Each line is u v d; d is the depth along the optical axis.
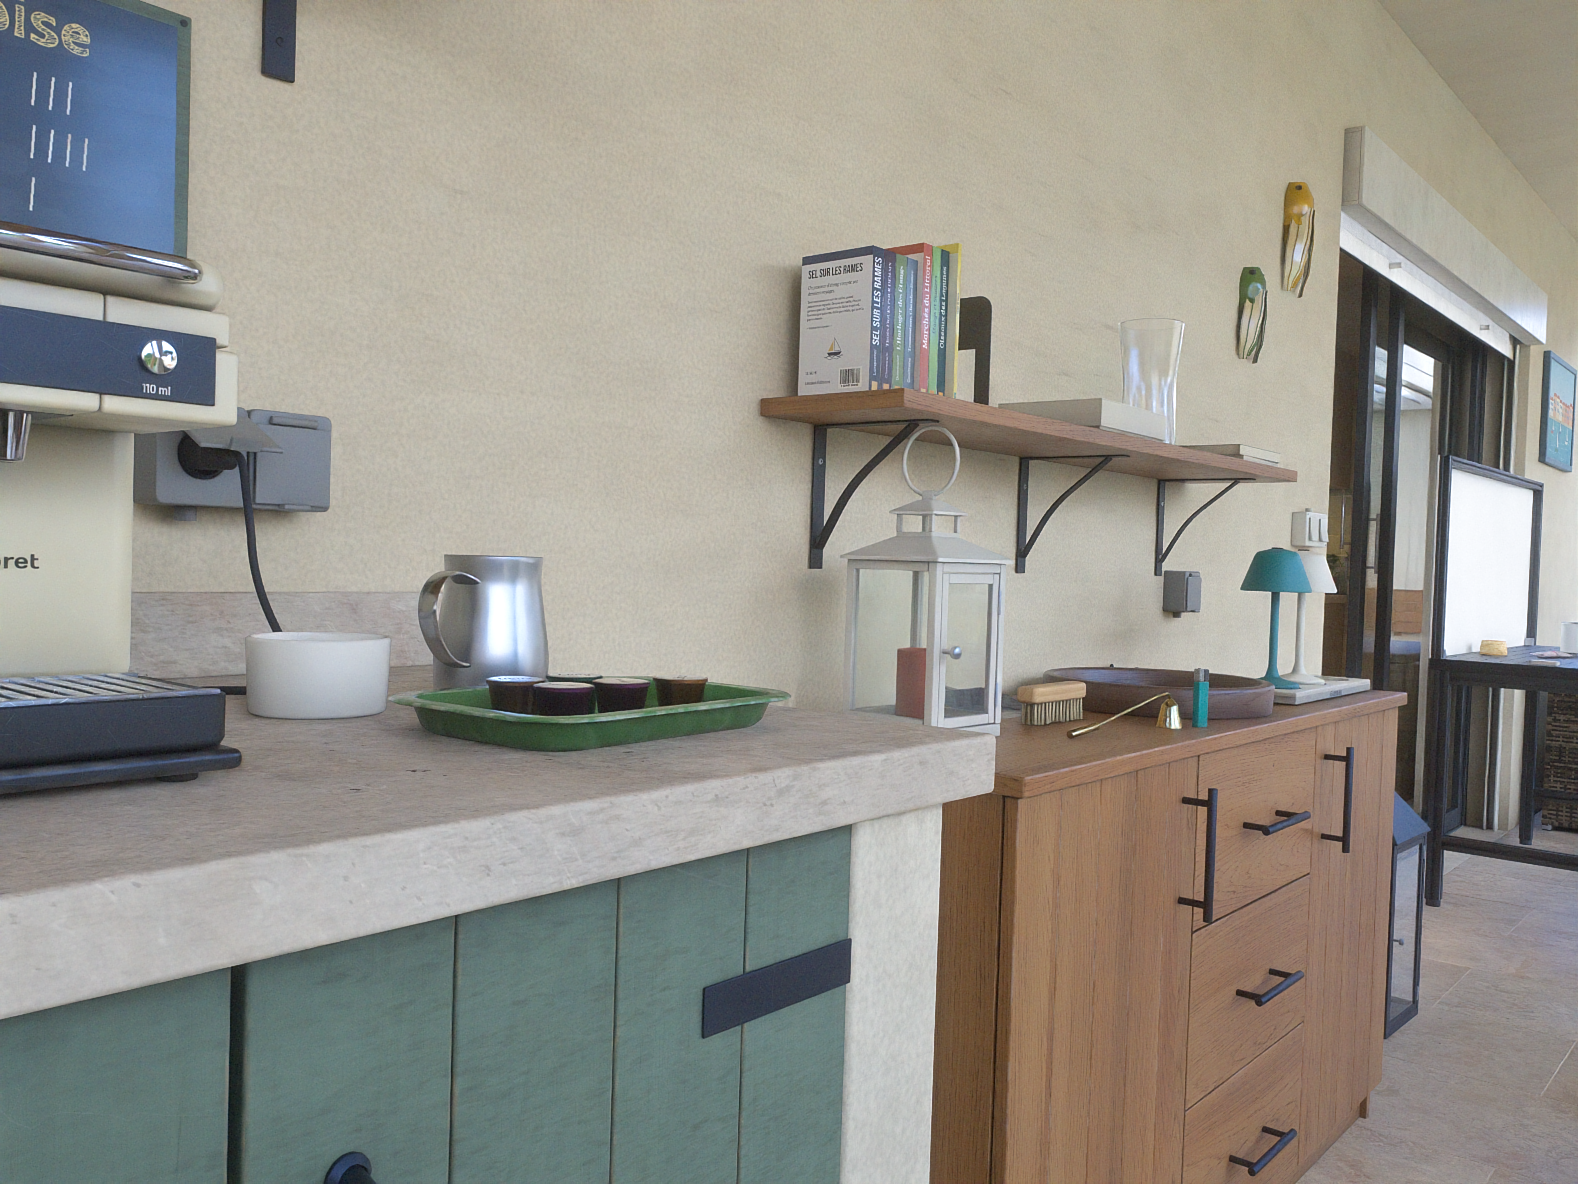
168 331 0.576
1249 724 1.784
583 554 1.375
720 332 1.523
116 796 0.557
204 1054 0.480
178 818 0.517
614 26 1.377
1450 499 3.900
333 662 0.815
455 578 0.920
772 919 0.730
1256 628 2.909
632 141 1.404
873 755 0.750
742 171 1.541
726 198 1.521
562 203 1.333
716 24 1.496
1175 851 1.601
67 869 0.433
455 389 1.242
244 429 1.000
